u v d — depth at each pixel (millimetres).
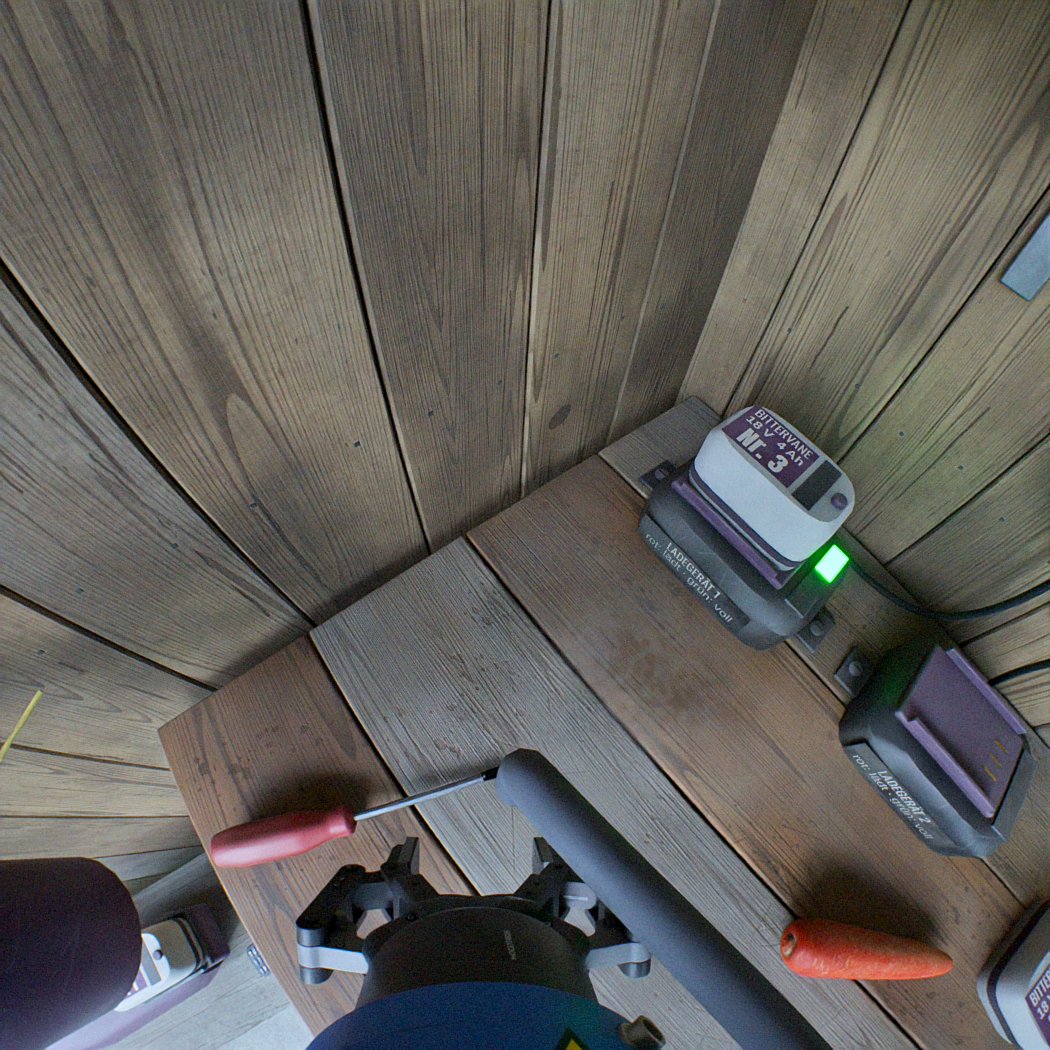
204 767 279
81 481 161
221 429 200
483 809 288
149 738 321
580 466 446
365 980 100
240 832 238
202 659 306
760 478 301
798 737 323
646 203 271
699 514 364
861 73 211
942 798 250
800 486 296
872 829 283
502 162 192
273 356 194
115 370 144
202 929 404
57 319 116
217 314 161
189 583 249
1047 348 215
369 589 403
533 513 415
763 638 342
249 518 252
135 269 126
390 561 394
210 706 303
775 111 265
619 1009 219
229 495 230
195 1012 416
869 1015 208
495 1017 65
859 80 215
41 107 75
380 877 181
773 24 200
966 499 314
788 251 337
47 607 182
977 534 317
